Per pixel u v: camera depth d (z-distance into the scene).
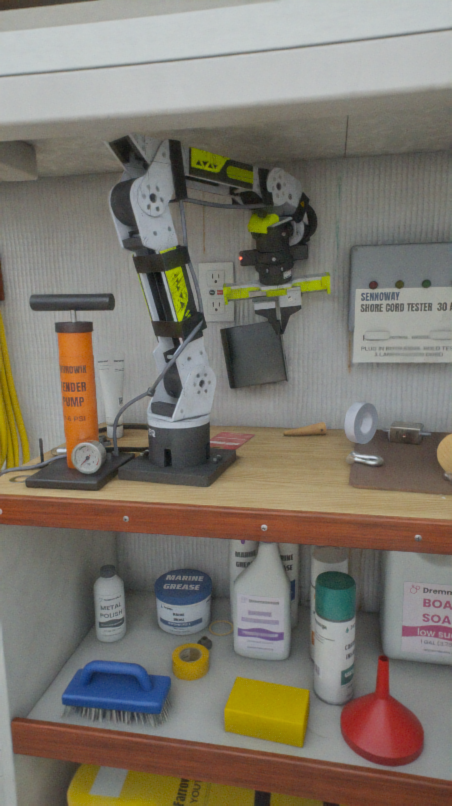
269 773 0.766
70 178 1.093
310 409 1.092
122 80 0.587
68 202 1.104
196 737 0.831
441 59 0.528
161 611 1.083
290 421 1.105
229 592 1.207
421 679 0.948
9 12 0.596
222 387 1.118
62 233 1.119
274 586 0.967
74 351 0.775
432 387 1.039
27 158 0.866
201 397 0.812
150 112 0.589
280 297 0.953
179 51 0.571
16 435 1.159
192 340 0.787
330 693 0.888
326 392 1.079
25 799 0.890
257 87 0.563
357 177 0.993
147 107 0.588
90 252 1.115
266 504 0.695
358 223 1.007
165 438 0.792
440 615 0.952
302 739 0.805
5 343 1.139
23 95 0.610
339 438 1.013
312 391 1.084
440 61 0.529
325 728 0.845
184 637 1.071
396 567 0.951
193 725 0.854
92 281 1.127
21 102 0.612
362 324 0.983
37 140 0.854
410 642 0.972
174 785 0.934
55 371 1.182
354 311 0.981
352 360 1.057
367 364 1.054
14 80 0.609
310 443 0.982
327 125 0.801
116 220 0.742
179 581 1.115
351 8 0.534
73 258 1.125
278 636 0.983
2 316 1.181
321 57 0.547
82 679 0.881
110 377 1.024
